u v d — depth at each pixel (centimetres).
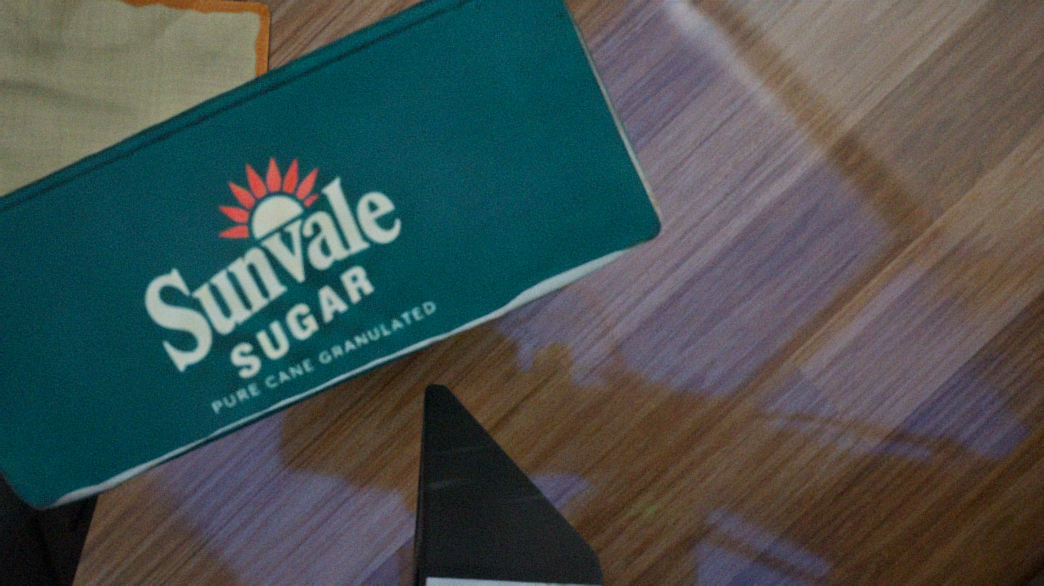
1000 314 28.6
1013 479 28.8
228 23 27.4
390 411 28.2
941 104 28.2
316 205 10.4
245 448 28.1
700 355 28.4
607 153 10.5
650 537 28.6
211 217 10.3
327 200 10.4
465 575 11.8
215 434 10.6
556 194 10.4
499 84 10.4
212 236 10.4
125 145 10.4
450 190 10.4
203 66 27.4
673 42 27.9
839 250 28.3
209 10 27.3
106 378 10.4
